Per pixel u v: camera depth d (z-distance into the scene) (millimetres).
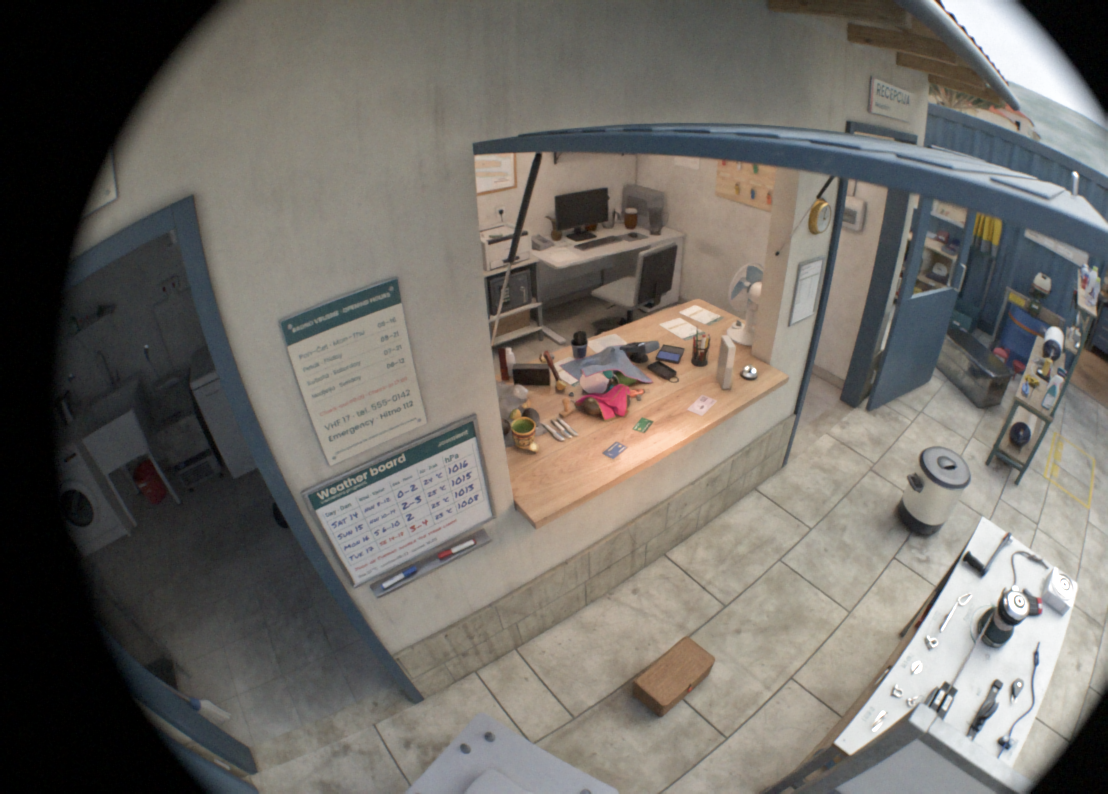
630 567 2448
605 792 971
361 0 677
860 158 416
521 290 4025
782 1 1276
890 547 2604
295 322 955
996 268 4575
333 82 753
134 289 2196
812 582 2452
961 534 2629
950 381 4059
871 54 1835
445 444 1401
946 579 1832
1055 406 2525
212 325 797
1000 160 3971
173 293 2463
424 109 920
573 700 1950
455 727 1790
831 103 1813
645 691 1840
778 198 2031
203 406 2468
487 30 896
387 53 791
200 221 700
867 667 2006
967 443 3347
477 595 1818
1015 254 4294
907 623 2096
